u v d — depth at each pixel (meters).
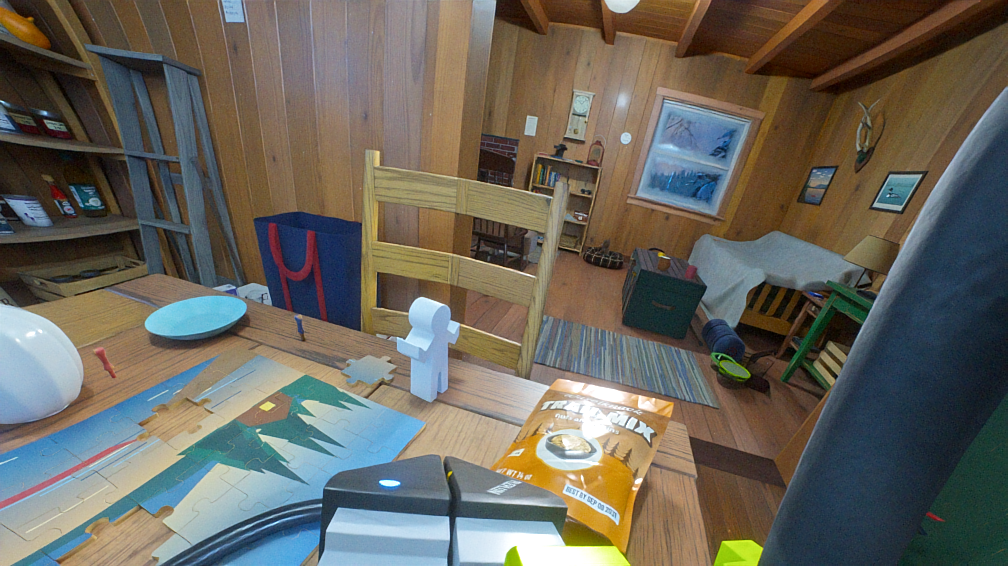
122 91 1.111
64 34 1.147
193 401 0.292
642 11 2.767
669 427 0.400
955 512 0.947
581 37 3.427
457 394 0.384
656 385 1.954
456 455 0.309
